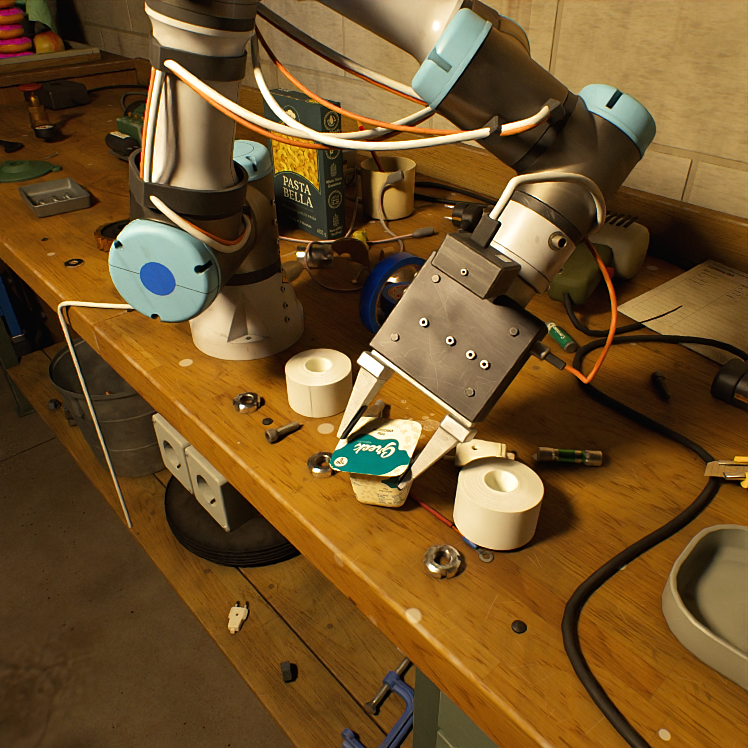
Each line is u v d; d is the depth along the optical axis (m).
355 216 0.994
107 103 1.720
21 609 1.461
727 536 0.467
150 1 0.433
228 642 1.200
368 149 0.433
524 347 0.448
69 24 2.285
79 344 1.566
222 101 0.437
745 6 0.777
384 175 0.976
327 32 1.331
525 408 0.626
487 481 0.499
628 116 0.428
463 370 0.461
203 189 0.500
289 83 1.488
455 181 1.151
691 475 0.548
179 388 0.659
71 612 1.454
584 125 0.429
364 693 1.118
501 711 0.392
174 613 1.449
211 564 1.347
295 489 0.539
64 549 1.601
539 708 0.387
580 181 0.407
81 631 1.414
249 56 1.567
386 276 0.673
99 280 0.861
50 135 1.381
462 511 0.483
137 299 0.539
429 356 0.469
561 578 0.464
